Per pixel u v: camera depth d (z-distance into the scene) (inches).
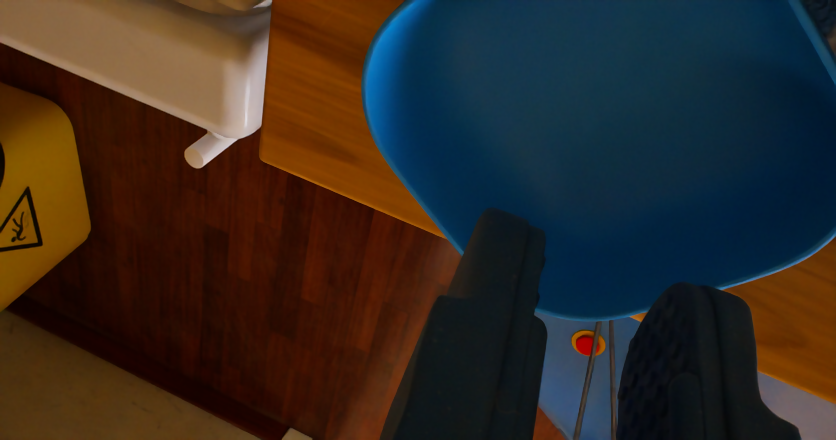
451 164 7.95
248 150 56.59
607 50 7.38
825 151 6.43
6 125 57.71
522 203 8.42
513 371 3.62
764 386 37.07
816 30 5.09
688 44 7.03
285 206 58.35
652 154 7.83
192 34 11.02
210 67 11.14
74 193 65.55
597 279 7.87
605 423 42.86
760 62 6.80
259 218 60.29
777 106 6.93
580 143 8.12
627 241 8.03
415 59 7.60
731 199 7.31
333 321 63.78
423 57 7.69
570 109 7.93
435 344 3.60
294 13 8.94
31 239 62.05
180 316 72.42
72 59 12.20
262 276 64.18
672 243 7.55
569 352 40.93
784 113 6.90
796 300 8.43
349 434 72.22
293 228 59.37
